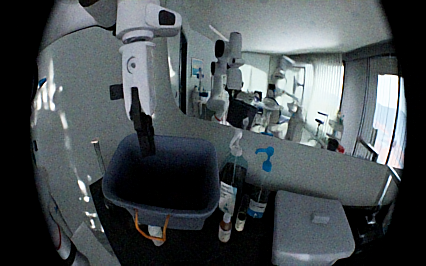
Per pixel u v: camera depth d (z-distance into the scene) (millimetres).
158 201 262
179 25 173
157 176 260
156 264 249
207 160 241
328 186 345
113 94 607
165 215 170
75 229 411
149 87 169
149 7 136
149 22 144
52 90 242
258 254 311
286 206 332
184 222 200
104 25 157
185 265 272
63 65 289
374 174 199
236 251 327
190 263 280
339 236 175
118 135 682
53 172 276
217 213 464
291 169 415
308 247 197
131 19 125
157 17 151
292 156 405
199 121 560
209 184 199
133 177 218
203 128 558
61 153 357
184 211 143
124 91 147
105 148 631
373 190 197
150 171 251
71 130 421
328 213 241
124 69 141
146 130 196
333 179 330
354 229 226
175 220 193
